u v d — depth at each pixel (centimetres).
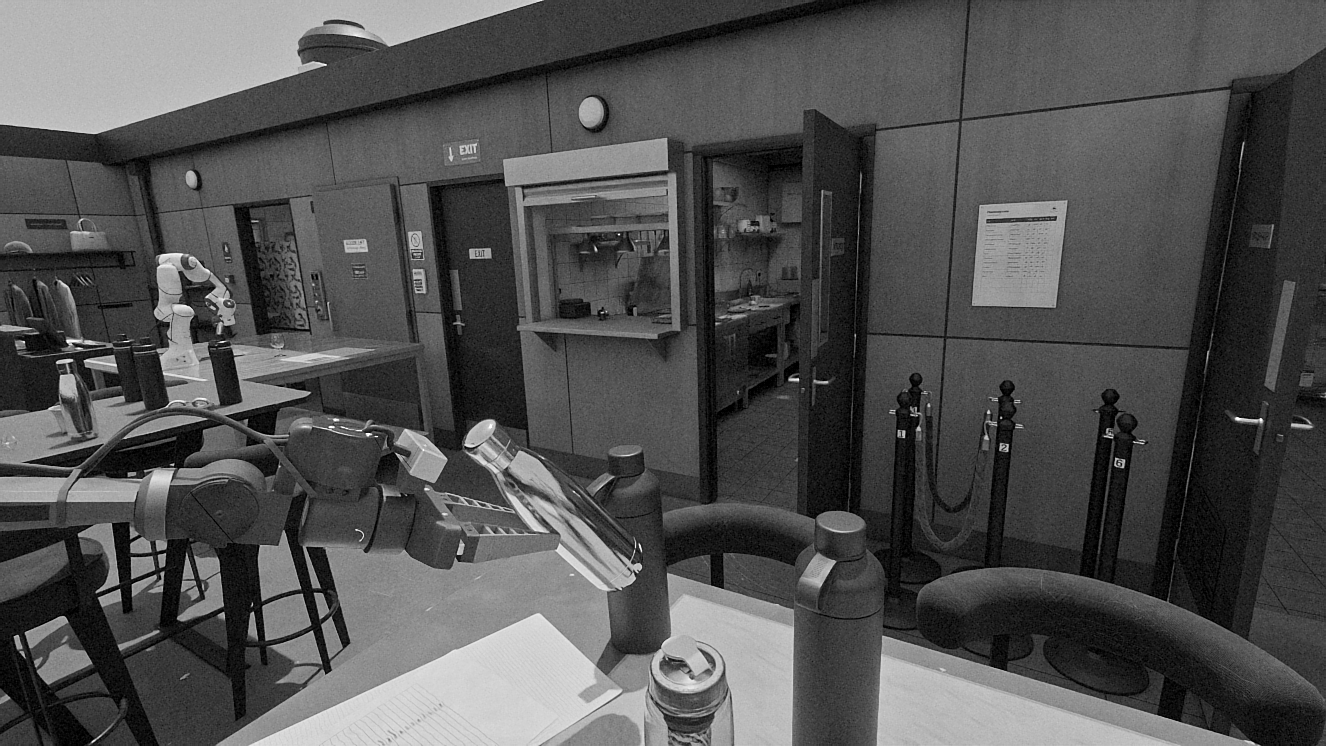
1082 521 266.0
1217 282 226.5
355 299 494.9
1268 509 168.8
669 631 85.3
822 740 60.2
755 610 92.2
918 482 240.9
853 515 60.2
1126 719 69.8
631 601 81.1
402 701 75.9
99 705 217.6
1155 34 222.1
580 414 403.1
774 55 292.1
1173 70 221.6
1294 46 205.3
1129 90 228.8
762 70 296.4
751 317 551.1
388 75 402.6
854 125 280.2
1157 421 245.2
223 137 520.8
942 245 271.8
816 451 248.3
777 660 81.0
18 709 217.2
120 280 674.0
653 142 315.6
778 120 297.4
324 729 72.0
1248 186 206.6
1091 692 208.1
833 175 238.6
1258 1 207.4
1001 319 265.9
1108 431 233.7
